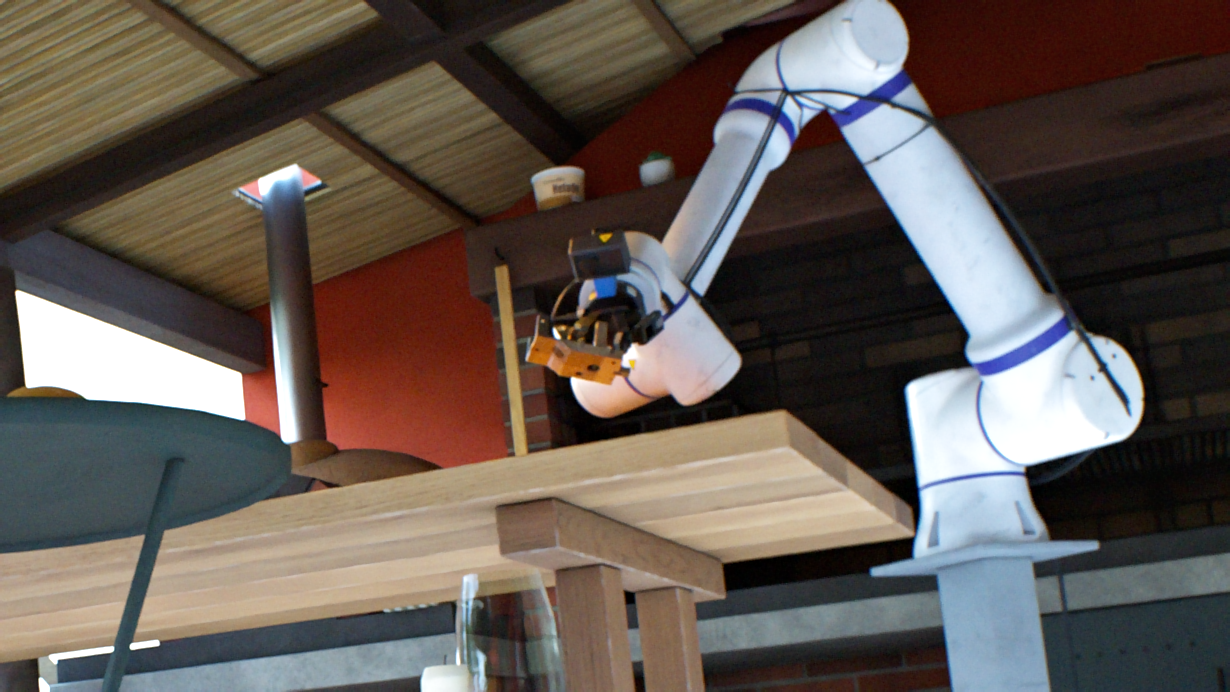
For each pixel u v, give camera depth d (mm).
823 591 4093
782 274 4956
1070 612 3878
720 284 5041
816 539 2492
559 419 4539
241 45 4181
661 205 4325
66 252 4897
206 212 5080
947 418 2755
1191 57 3803
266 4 4004
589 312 2265
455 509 2005
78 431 1394
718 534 2366
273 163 4848
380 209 5306
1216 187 4426
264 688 4392
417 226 5497
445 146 4960
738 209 2597
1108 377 2565
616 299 2238
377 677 4247
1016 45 4163
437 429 5564
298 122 4632
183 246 5299
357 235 5469
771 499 2108
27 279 4739
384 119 4718
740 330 5003
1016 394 2606
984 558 2729
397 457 4849
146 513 1775
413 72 4482
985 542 2703
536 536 1975
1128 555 3780
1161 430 3847
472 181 5241
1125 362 2595
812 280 4916
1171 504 4428
